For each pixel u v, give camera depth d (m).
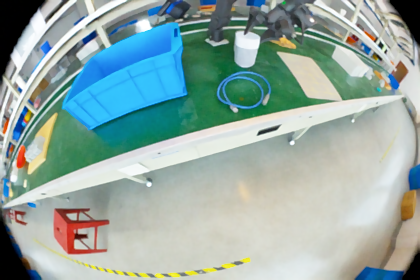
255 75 0.403
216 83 0.386
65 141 0.324
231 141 0.428
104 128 0.334
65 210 0.543
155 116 0.341
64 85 0.539
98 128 0.336
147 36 0.354
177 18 0.739
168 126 0.327
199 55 0.459
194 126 0.326
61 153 0.303
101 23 0.400
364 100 0.398
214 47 0.486
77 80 0.249
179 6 0.639
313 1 0.146
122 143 0.312
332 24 5.760
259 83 0.387
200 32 0.574
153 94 0.328
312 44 0.593
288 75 0.412
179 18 0.763
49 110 0.442
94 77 0.342
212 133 0.315
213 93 0.368
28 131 0.411
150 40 0.374
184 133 0.318
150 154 0.308
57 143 0.322
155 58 0.230
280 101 0.358
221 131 0.317
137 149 0.303
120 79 0.245
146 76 0.269
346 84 0.432
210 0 2.447
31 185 0.225
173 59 0.251
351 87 0.428
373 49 0.783
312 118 0.449
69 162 0.289
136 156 0.296
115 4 0.273
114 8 0.359
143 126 0.330
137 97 0.316
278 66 0.433
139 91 0.299
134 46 0.368
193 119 0.334
